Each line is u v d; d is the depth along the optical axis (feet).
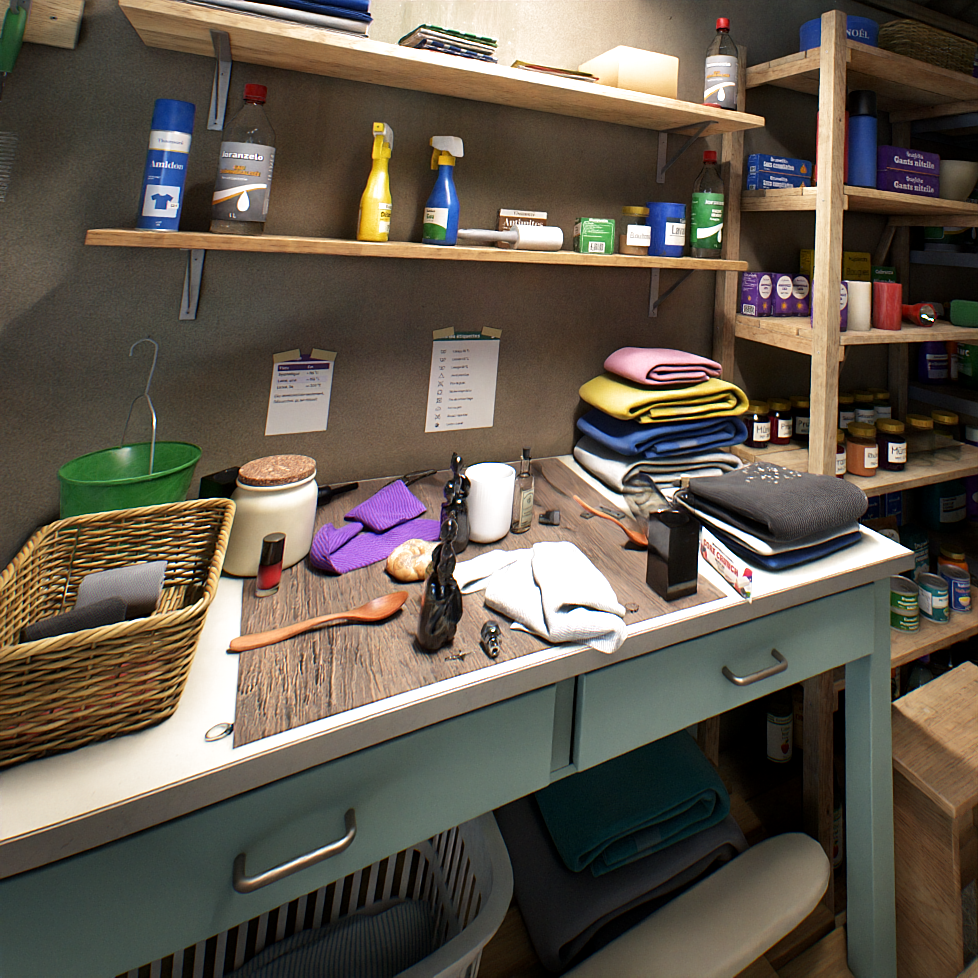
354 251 3.580
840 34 4.862
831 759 4.286
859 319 5.006
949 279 7.458
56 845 1.806
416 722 2.270
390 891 3.555
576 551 3.261
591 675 2.692
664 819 3.766
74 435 3.480
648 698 2.819
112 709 2.072
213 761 2.012
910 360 7.004
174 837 1.989
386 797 2.278
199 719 2.167
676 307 5.504
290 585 2.919
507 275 4.767
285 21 3.402
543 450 4.806
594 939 3.454
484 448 4.583
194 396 3.749
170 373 3.700
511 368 4.729
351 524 3.390
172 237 3.163
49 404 3.439
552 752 2.646
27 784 1.927
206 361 3.790
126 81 3.697
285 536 2.897
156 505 2.881
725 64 5.203
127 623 2.077
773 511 3.361
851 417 5.970
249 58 3.888
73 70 3.584
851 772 3.613
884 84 5.923
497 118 4.817
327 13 3.542
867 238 6.792
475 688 2.378
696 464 4.482
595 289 5.126
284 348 3.997
